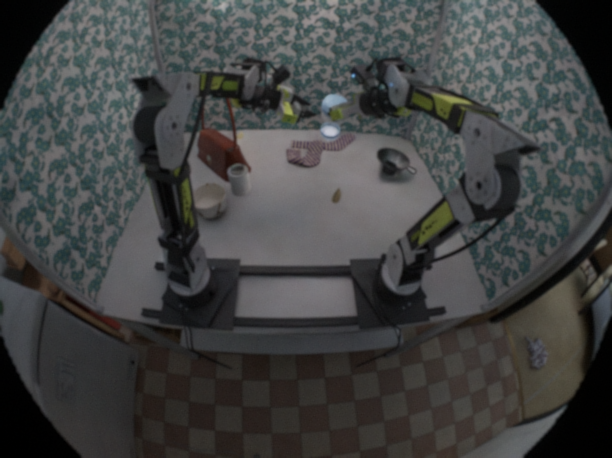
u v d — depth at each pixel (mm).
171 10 596
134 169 721
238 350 1029
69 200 424
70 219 430
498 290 531
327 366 1195
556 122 310
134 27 526
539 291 935
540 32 235
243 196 787
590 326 1075
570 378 813
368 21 688
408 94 354
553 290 1446
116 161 614
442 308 544
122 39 492
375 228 728
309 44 768
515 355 1141
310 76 873
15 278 625
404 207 792
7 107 135
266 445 900
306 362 1207
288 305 565
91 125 473
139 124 272
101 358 767
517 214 476
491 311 1289
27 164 268
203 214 672
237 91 437
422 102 319
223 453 843
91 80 424
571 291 1410
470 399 1009
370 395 1088
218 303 515
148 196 773
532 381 977
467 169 256
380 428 964
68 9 171
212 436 899
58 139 358
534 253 414
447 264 652
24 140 243
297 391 1102
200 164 891
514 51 371
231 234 689
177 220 430
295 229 711
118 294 537
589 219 236
